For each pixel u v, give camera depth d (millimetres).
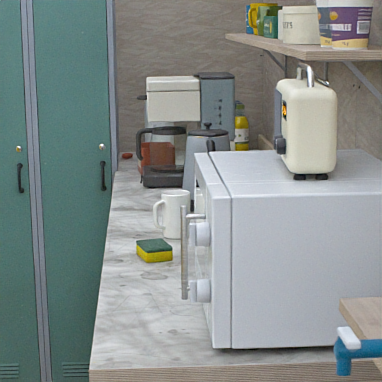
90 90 3122
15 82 3108
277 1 3141
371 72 1901
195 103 2793
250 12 2740
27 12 3050
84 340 3351
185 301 1741
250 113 3606
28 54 3086
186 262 1554
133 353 1480
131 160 3424
